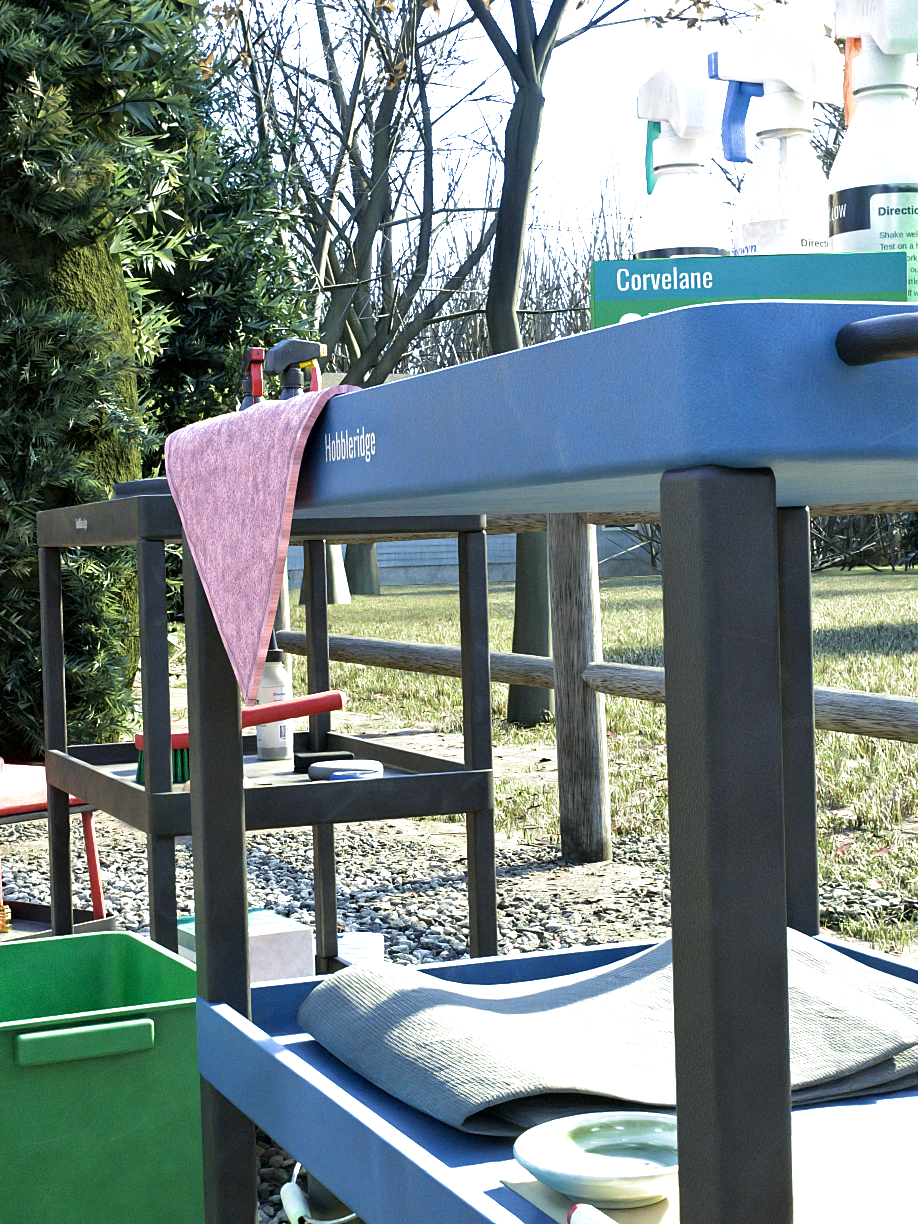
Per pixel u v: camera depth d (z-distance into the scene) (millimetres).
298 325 24433
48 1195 1469
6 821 3587
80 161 7801
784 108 1218
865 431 653
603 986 1299
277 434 1031
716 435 644
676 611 667
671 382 659
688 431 652
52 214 8087
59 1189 1472
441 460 851
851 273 1042
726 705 649
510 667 5506
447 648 5985
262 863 5300
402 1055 1132
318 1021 1238
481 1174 992
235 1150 1260
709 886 653
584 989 1296
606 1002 1263
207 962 1255
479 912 2550
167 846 2399
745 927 653
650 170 1376
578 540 5101
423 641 17260
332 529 2456
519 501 1021
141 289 9088
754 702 653
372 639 6605
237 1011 1259
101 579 8178
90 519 2642
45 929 3875
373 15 33418
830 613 20632
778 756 657
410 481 886
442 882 4912
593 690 5126
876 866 4974
